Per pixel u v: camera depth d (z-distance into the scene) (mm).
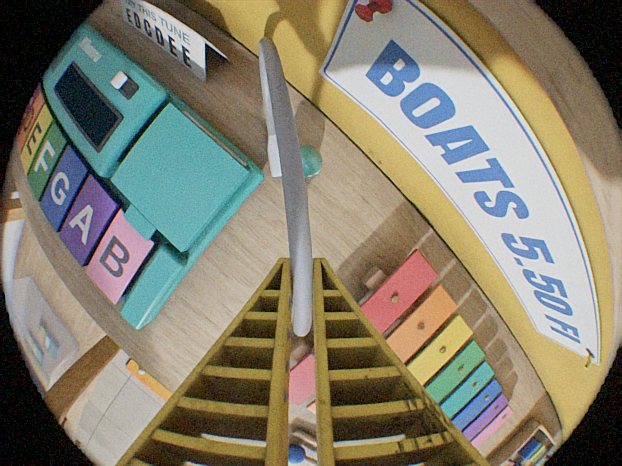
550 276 119
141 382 743
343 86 143
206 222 177
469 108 88
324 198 220
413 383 55
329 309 85
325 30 113
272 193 214
